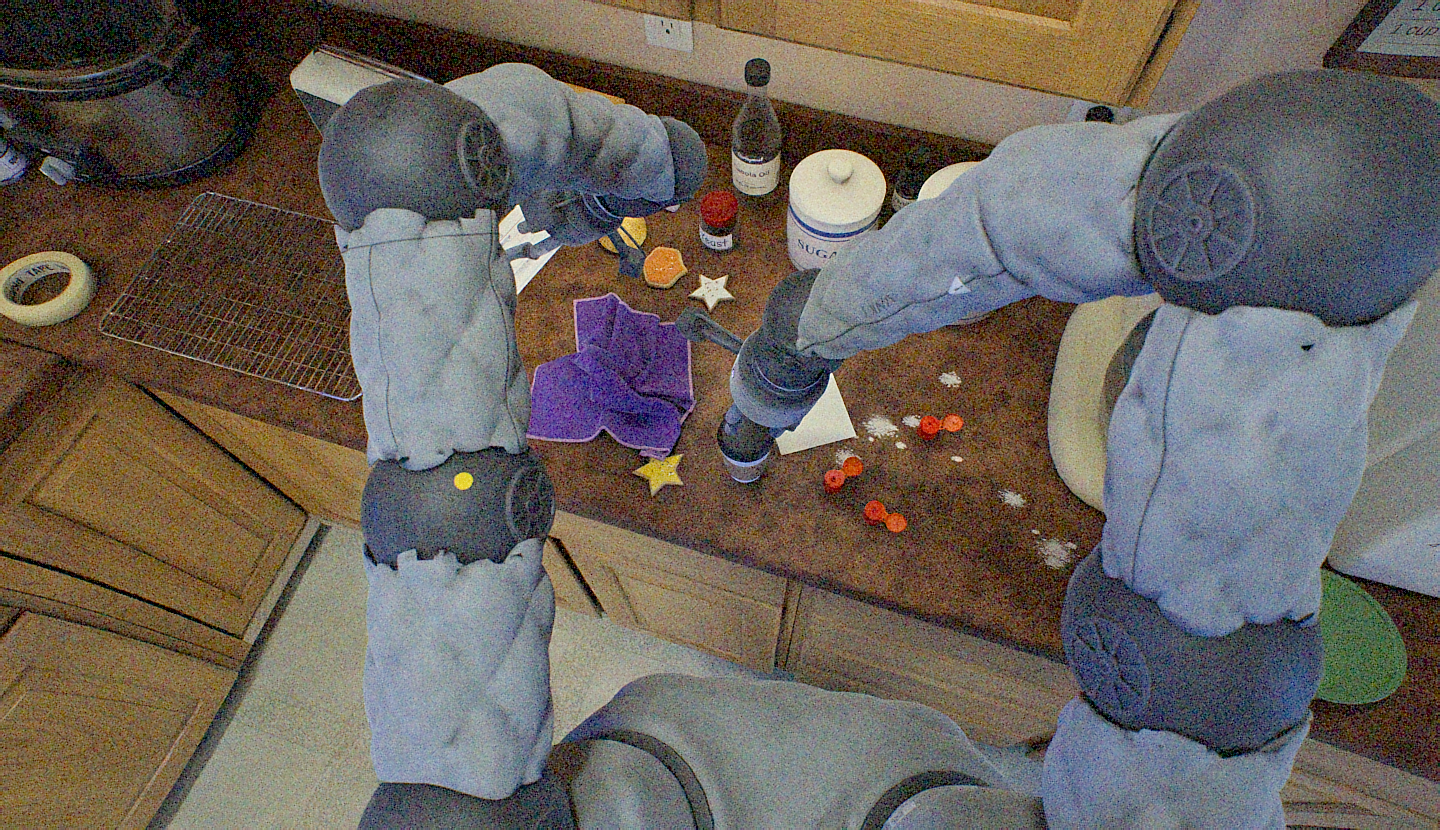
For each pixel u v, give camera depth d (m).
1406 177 0.271
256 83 1.384
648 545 1.130
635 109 0.686
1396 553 0.896
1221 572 0.332
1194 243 0.302
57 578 1.277
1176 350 0.318
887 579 0.982
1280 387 0.302
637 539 1.121
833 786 0.626
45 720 1.313
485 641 0.439
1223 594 0.334
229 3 1.371
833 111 1.205
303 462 1.459
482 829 0.429
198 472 1.488
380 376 0.447
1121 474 0.356
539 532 0.474
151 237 1.236
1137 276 0.351
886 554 0.996
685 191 0.776
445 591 0.439
